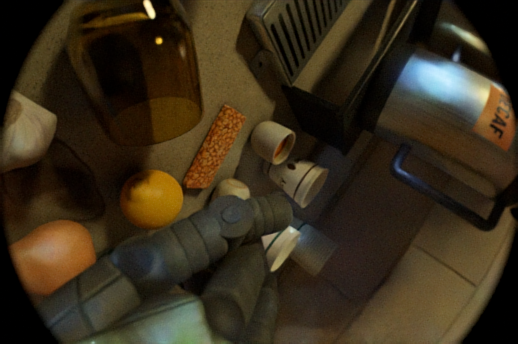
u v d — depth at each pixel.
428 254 0.514
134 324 0.062
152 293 0.079
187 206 0.340
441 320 0.468
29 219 0.167
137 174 0.216
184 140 0.266
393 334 0.502
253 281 0.097
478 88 0.254
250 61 0.278
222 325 0.069
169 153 0.259
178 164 0.279
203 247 0.092
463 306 0.454
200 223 0.096
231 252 0.115
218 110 0.282
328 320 0.565
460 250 0.487
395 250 0.544
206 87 0.249
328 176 0.626
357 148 0.613
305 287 0.605
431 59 0.288
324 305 0.577
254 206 0.109
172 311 0.067
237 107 0.307
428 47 0.609
